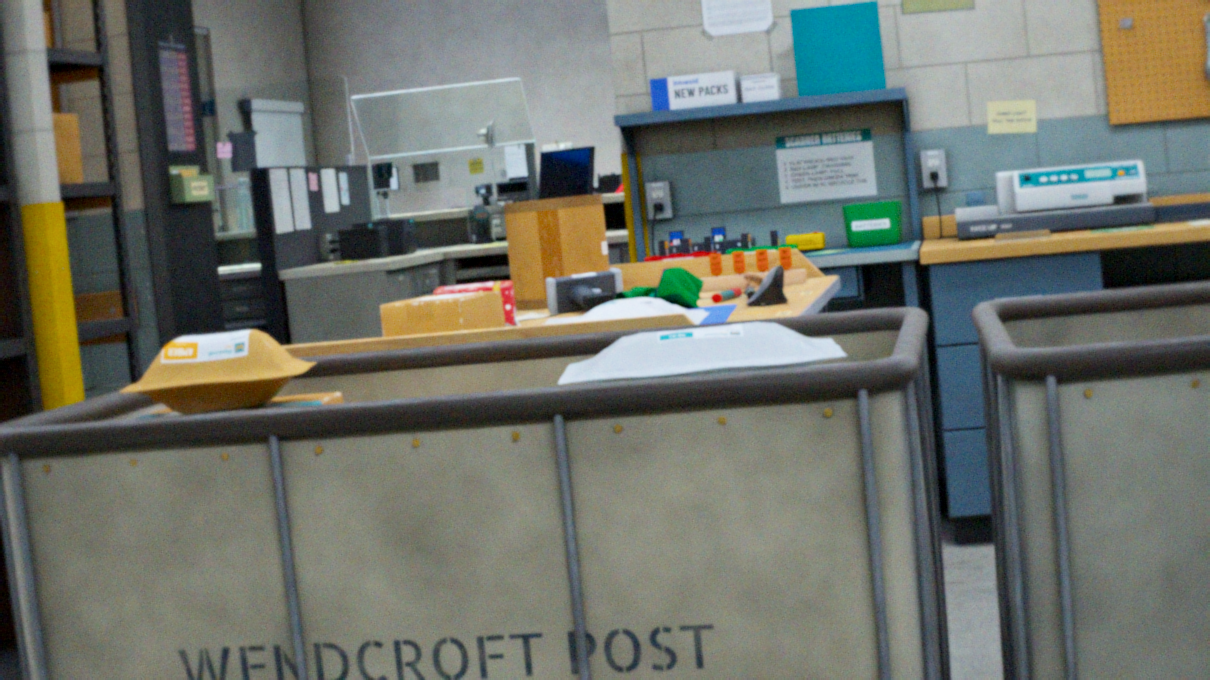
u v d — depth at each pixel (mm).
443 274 9254
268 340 2219
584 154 9389
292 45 14539
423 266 8949
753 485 1918
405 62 14689
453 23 14599
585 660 1958
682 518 1932
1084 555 1861
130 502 2035
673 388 1912
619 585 1950
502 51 14554
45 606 2068
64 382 4813
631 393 1919
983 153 6089
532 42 14509
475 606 1978
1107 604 1860
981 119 6080
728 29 6191
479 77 14602
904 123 6090
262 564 2016
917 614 1939
